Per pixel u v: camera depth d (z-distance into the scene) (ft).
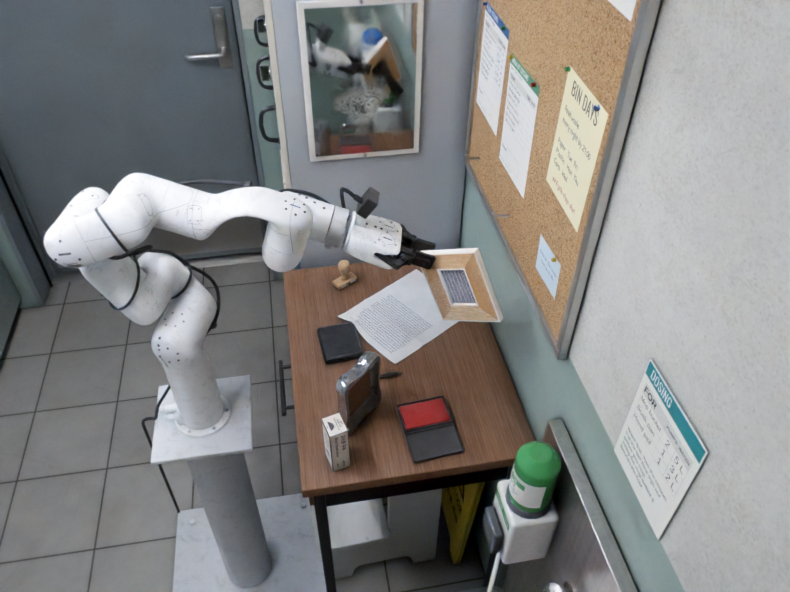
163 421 5.032
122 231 3.550
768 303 2.171
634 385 3.153
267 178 8.863
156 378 8.629
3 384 8.524
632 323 3.105
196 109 8.764
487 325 5.479
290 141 5.214
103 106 8.512
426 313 5.571
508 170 4.464
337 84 4.928
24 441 7.890
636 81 2.771
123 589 6.618
